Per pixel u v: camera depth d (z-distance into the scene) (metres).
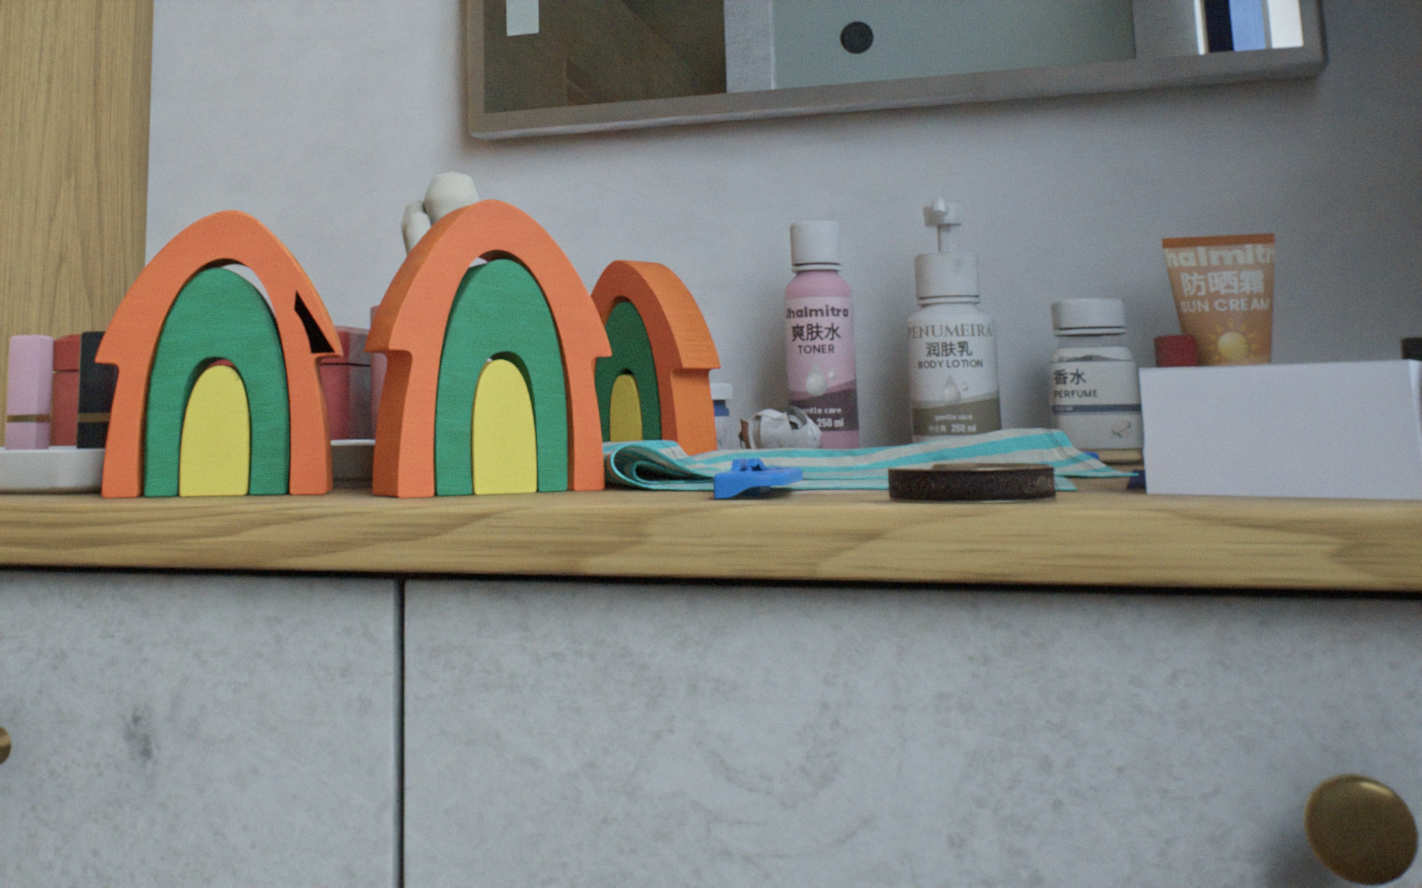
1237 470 0.530
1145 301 0.933
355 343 0.879
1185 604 0.486
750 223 1.021
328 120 1.138
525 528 0.543
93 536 0.600
